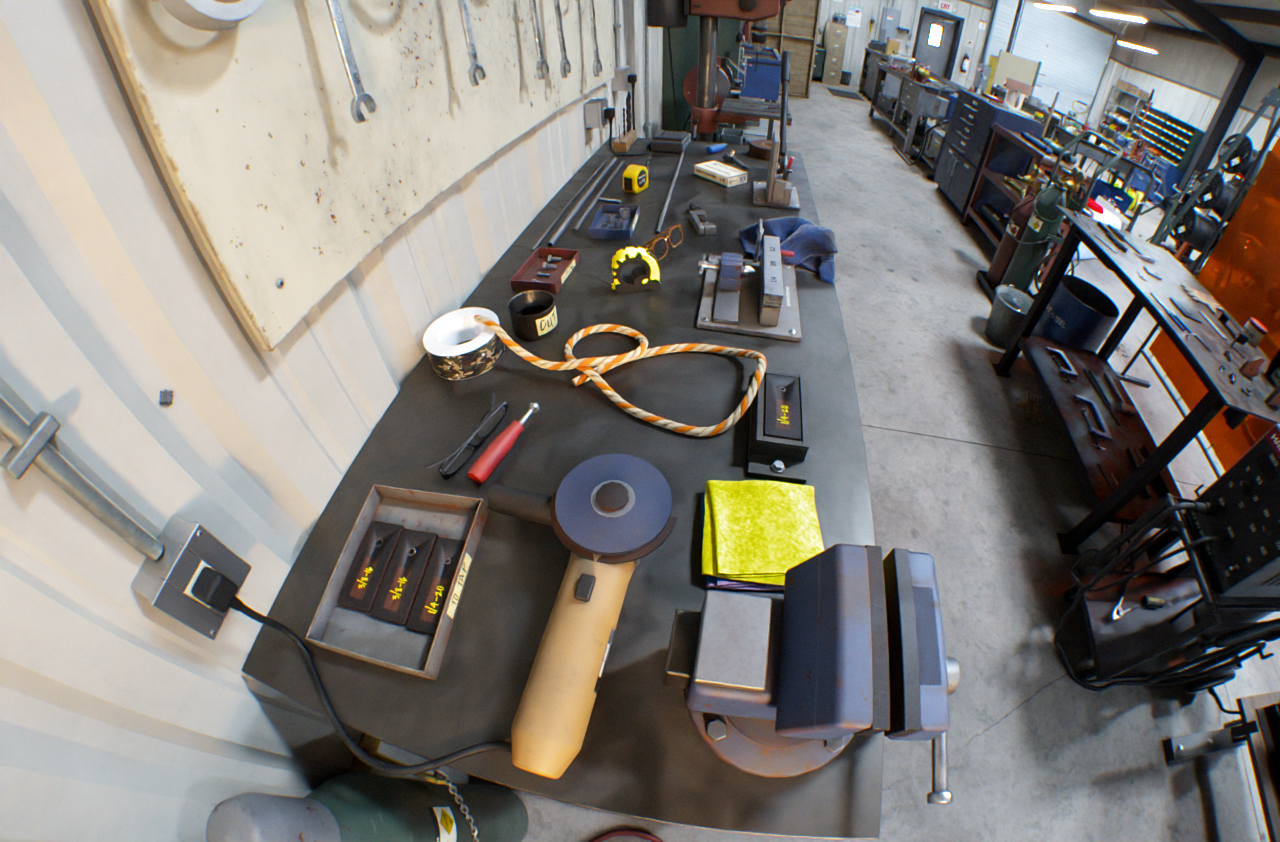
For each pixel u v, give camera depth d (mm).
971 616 1298
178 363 316
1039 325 2135
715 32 1384
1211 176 2236
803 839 941
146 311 271
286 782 465
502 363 703
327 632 432
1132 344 2330
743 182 1189
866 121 5634
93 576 232
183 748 316
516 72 740
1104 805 835
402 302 643
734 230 990
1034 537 1464
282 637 424
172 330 298
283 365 445
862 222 3111
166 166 235
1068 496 1572
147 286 262
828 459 582
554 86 916
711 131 1680
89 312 224
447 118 588
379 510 533
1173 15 3709
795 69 6239
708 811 340
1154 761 871
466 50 575
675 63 2164
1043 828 845
